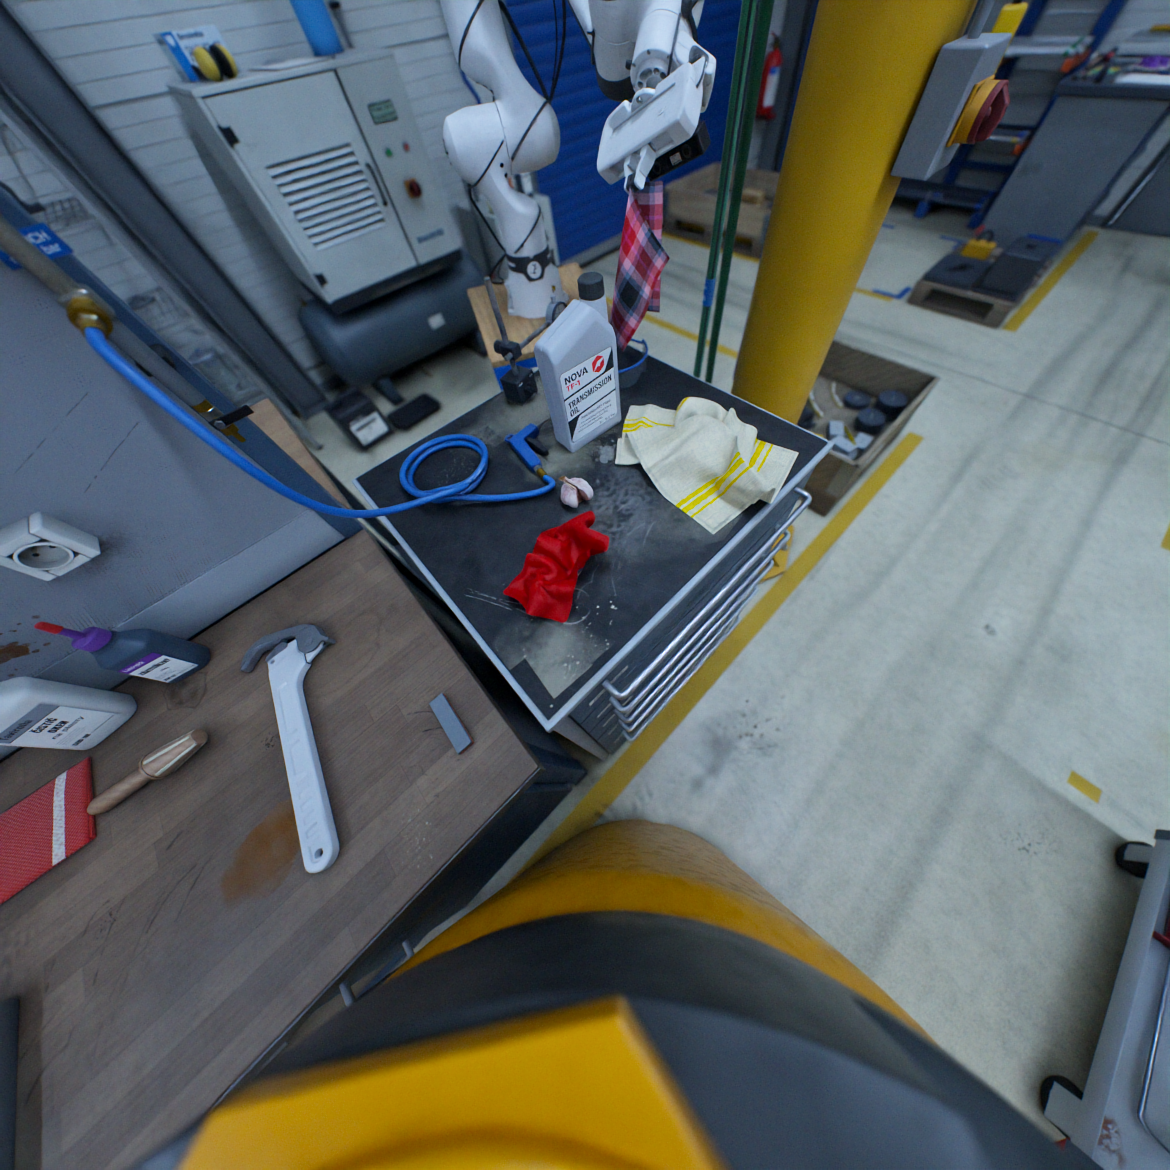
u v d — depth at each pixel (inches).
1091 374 86.10
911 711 52.76
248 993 18.04
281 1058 9.51
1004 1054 36.48
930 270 102.48
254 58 69.57
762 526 27.90
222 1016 17.70
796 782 49.44
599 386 26.59
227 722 25.03
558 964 9.69
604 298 22.89
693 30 21.45
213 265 77.51
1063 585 60.56
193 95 54.80
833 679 55.81
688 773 50.95
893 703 53.47
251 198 69.62
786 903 43.37
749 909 17.81
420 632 27.38
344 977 18.84
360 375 91.26
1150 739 48.85
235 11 65.72
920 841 45.32
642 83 23.06
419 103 87.30
